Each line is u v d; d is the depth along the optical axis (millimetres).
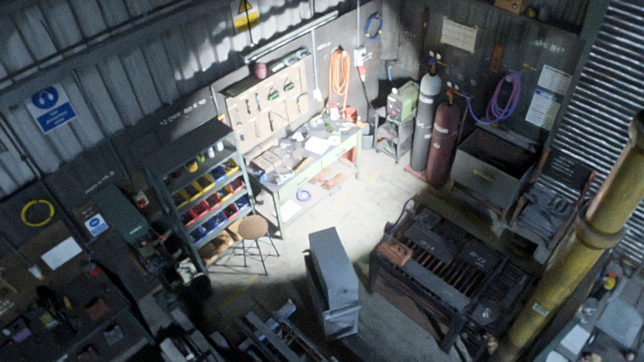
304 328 4296
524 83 4374
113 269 4097
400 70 5561
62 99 3118
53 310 3272
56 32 2889
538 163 4692
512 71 4396
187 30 3685
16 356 3239
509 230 5006
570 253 2308
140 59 3452
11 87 2670
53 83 2833
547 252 4758
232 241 4834
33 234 3266
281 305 4487
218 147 4080
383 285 4455
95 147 3552
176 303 4481
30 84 2717
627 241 4385
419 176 5615
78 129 3385
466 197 5400
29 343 3321
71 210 3433
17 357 3233
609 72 3604
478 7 4264
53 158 3300
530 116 4537
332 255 3607
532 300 2799
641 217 4114
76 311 3528
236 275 4769
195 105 3871
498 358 3453
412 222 4103
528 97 4432
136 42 3147
